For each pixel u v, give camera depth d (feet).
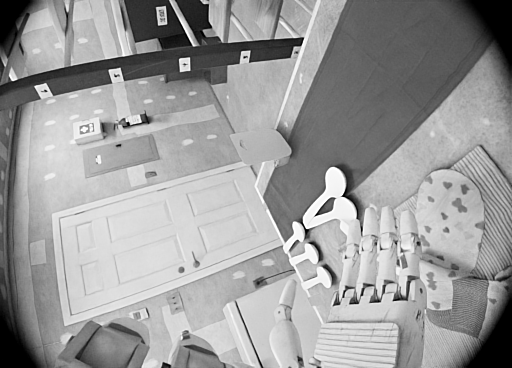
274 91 6.401
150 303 6.575
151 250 7.326
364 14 0.887
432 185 0.821
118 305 6.357
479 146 0.658
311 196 1.621
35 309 5.888
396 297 0.532
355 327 0.538
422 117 0.810
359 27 0.928
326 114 1.270
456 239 0.774
